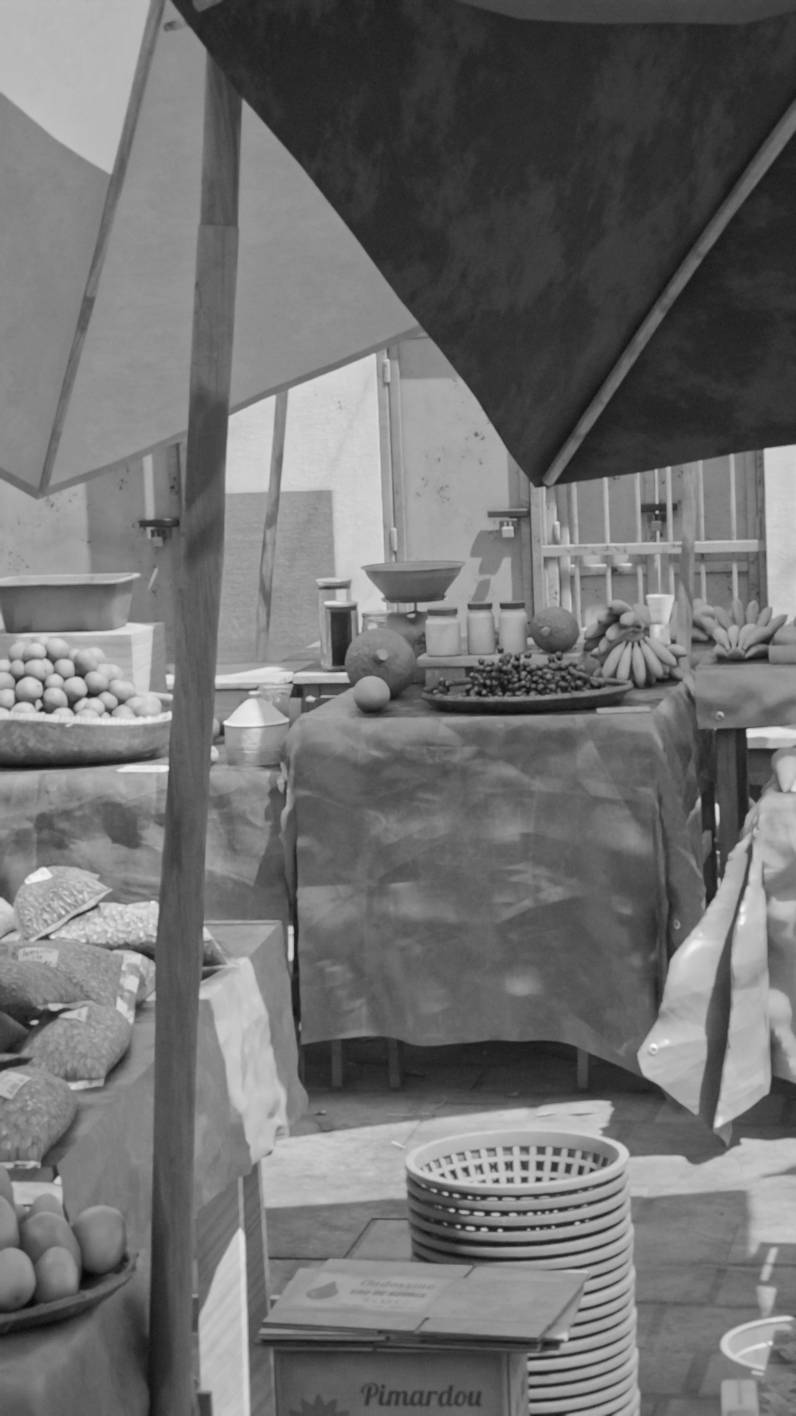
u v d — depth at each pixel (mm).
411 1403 4365
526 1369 4561
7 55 3841
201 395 3588
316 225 4164
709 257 3488
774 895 6911
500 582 12452
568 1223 4643
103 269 4232
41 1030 4316
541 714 7378
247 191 4119
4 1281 3537
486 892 7357
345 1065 7618
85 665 7788
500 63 3111
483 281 3375
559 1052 7873
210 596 3620
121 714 7726
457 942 7393
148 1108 4297
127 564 12738
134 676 8153
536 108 3169
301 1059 7482
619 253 3419
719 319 3545
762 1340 4841
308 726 7446
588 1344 4658
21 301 4195
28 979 4353
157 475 12671
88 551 12762
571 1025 7360
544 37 3097
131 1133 4209
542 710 7405
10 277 4145
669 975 6842
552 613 7840
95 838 7557
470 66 3108
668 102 3234
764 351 3562
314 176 3182
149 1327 3744
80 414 4436
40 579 8430
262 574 10505
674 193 3363
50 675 7778
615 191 3324
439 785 7393
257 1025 4864
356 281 4243
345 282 4243
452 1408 4358
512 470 12390
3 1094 3974
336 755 7399
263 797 7477
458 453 12422
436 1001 7400
